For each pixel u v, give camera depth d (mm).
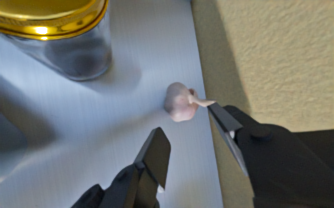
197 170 183
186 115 141
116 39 144
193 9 202
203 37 191
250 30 128
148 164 53
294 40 99
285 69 107
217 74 176
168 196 159
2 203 96
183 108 135
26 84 107
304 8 92
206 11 178
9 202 97
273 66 115
